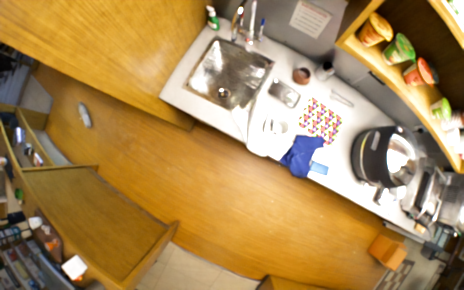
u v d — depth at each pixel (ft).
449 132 1.296
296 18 2.206
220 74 3.555
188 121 5.302
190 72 2.986
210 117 2.946
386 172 1.938
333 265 5.646
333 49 2.410
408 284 5.358
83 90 6.101
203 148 5.938
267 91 2.968
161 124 5.989
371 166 2.209
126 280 2.258
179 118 4.488
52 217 2.236
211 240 5.759
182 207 5.830
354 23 1.096
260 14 2.514
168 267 5.686
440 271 5.206
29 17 0.399
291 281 5.266
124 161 5.921
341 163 2.895
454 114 1.072
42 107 6.097
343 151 2.906
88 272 2.008
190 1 2.132
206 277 5.664
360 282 5.540
